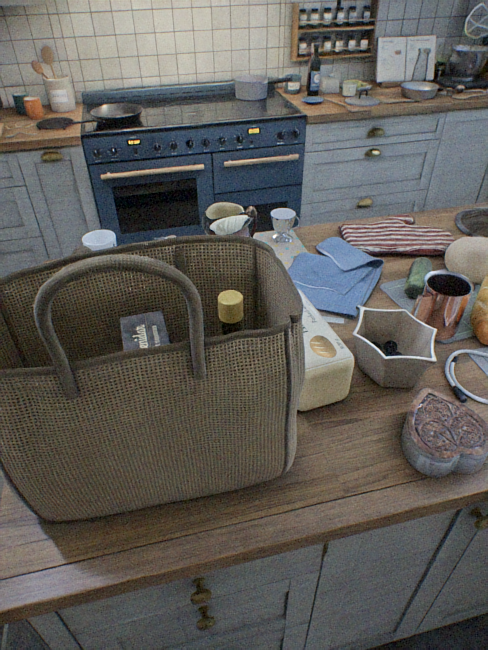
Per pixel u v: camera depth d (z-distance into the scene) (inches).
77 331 27.03
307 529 26.43
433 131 100.47
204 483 26.73
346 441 31.07
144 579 24.85
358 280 44.41
